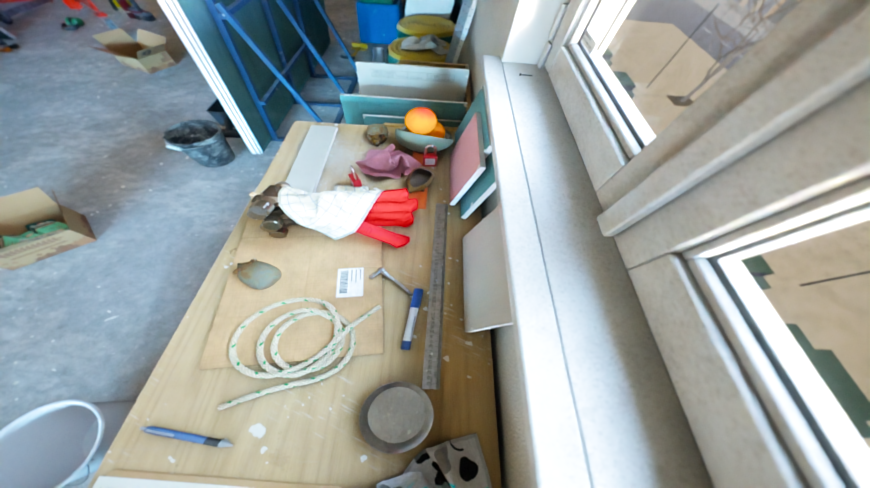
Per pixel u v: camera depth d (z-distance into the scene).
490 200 0.711
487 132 0.650
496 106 0.584
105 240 1.446
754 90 0.222
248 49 1.562
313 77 2.511
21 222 1.379
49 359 1.126
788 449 0.195
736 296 0.249
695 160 0.248
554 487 0.240
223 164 1.796
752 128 0.206
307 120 2.143
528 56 0.697
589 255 0.382
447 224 0.716
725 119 0.226
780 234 0.222
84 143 1.841
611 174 0.387
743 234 0.231
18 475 0.814
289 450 0.438
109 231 1.478
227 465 0.423
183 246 1.456
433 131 0.810
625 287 0.357
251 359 0.504
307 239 0.657
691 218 0.266
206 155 1.677
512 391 0.452
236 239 0.649
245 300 0.565
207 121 1.700
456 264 0.650
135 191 1.641
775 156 0.205
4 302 1.239
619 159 0.374
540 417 0.269
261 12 1.635
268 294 0.575
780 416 0.199
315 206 0.586
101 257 1.391
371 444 0.425
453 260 0.656
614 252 0.388
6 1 2.595
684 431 0.270
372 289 0.597
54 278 1.315
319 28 2.542
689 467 0.255
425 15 2.060
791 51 0.201
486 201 0.757
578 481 0.244
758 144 0.212
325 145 0.843
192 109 2.126
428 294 0.603
